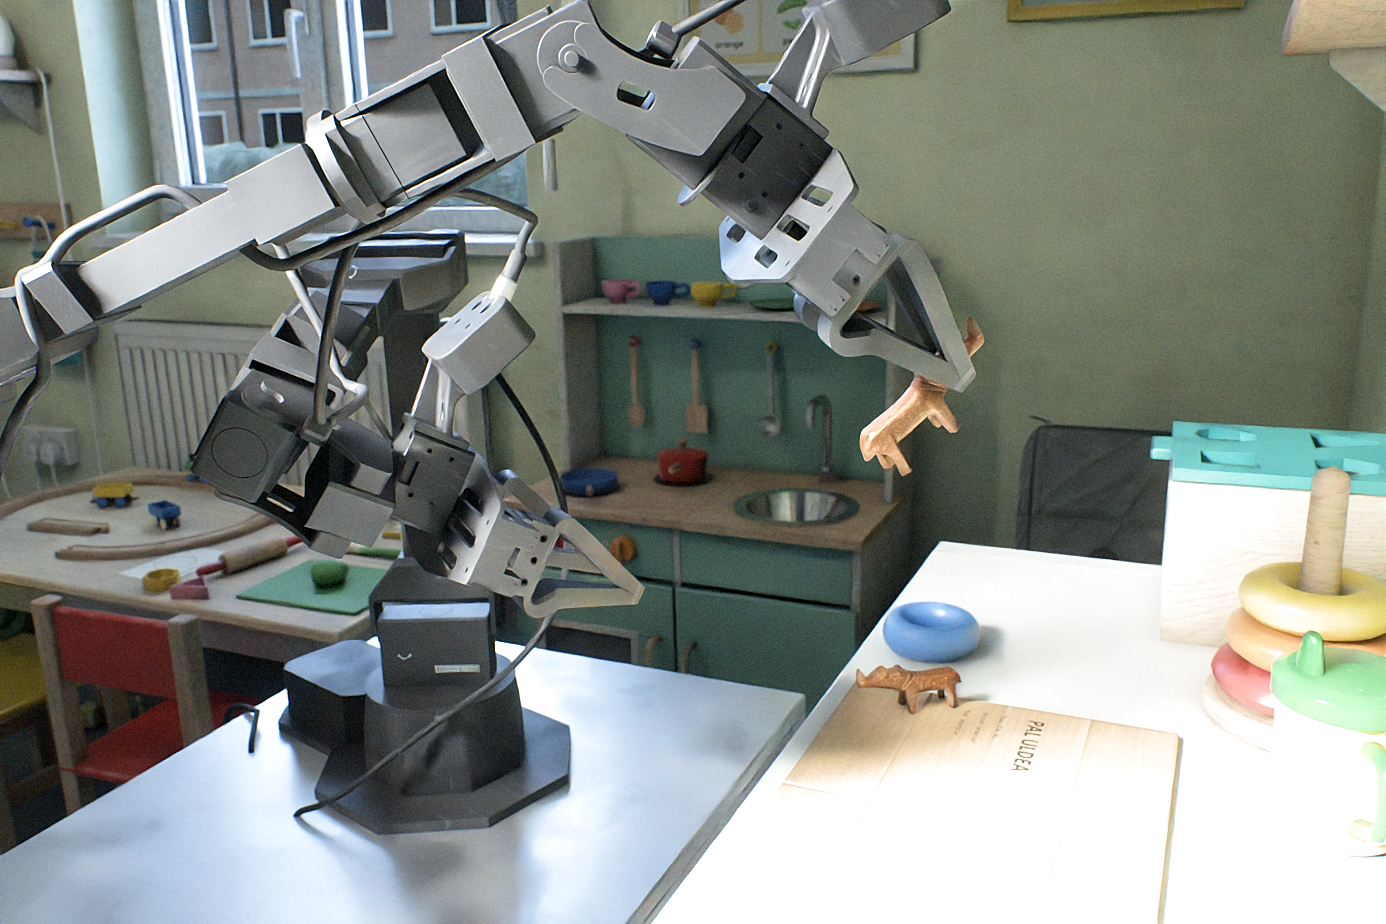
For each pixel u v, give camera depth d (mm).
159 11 2618
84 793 1741
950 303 1927
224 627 1808
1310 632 633
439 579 955
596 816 932
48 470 2934
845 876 613
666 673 1181
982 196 1867
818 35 473
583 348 2135
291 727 1069
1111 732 754
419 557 626
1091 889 598
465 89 445
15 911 831
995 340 1912
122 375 2611
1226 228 1736
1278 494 843
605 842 897
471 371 590
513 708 981
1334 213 1676
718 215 2055
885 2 453
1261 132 1689
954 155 1869
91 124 2603
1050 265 1850
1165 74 1721
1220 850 635
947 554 1096
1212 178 1728
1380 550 828
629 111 449
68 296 461
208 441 559
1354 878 609
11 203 2745
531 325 2263
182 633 1580
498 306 591
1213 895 598
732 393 2094
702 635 1880
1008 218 1858
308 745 1054
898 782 702
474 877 858
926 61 1853
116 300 467
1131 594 991
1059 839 641
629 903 824
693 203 2068
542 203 2190
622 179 2113
